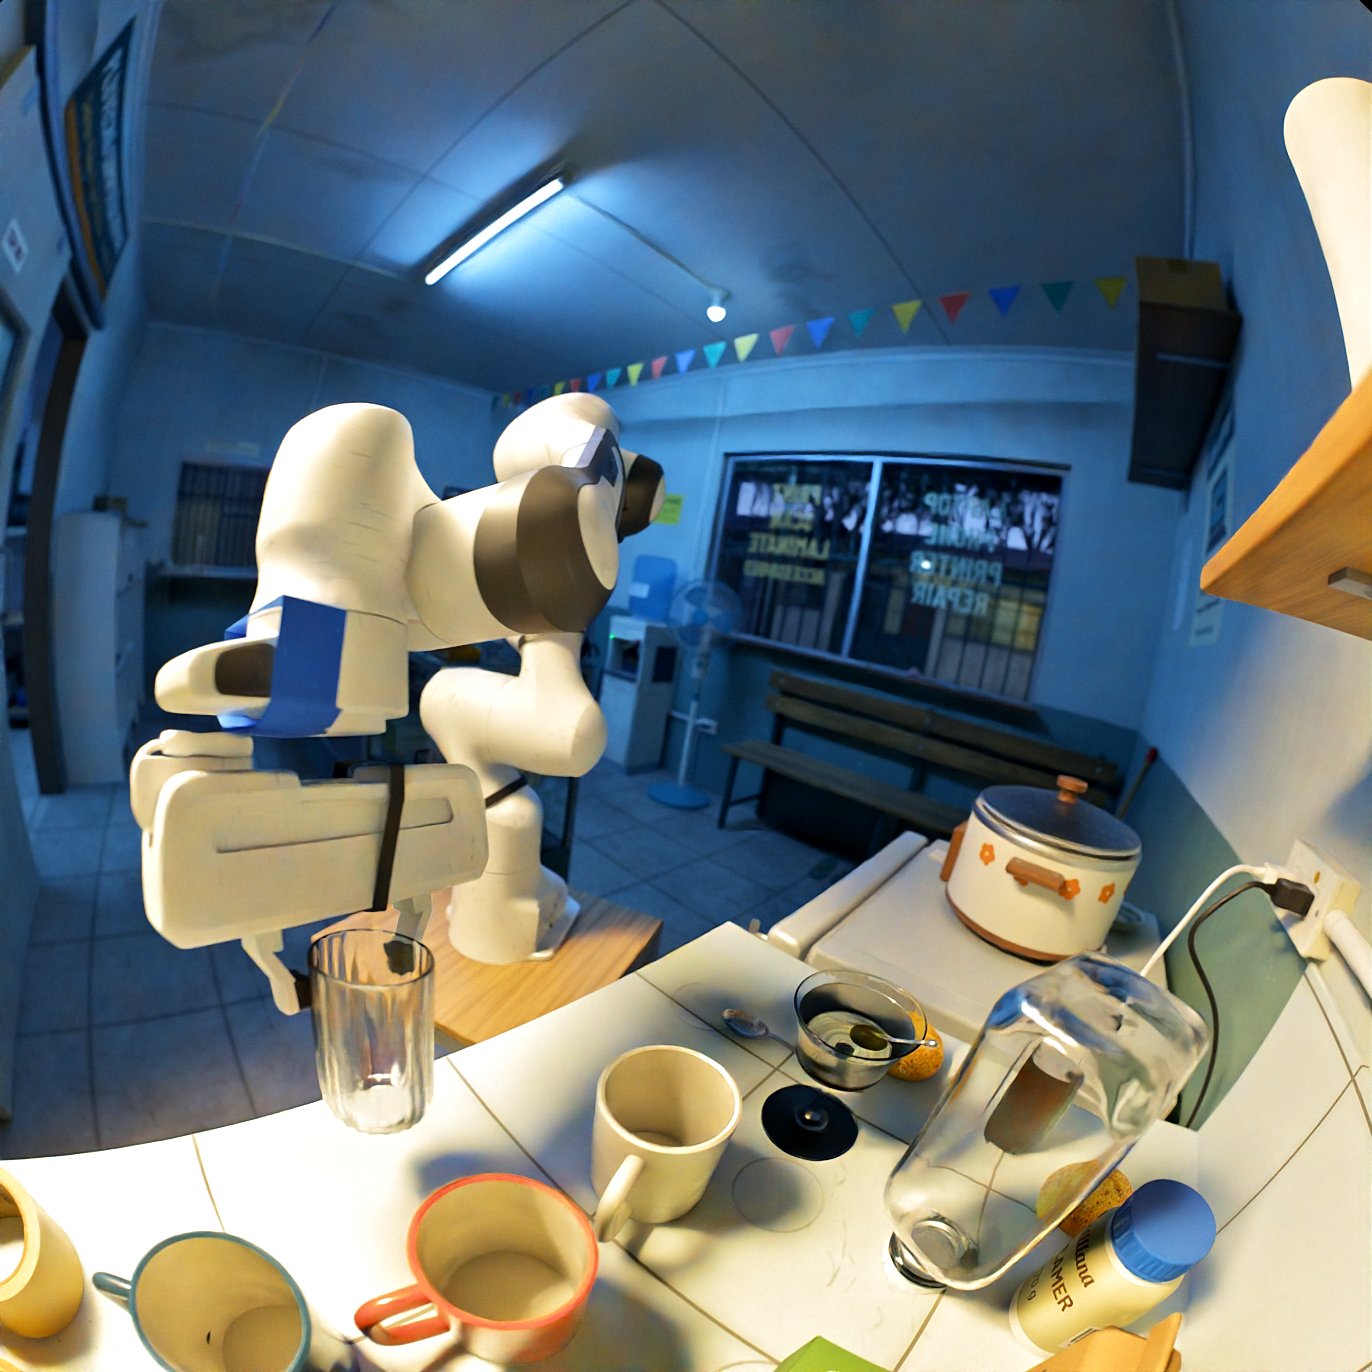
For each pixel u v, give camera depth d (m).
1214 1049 0.266
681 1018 0.432
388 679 0.246
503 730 0.622
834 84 0.868
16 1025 0.532
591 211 1.668
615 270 2.140
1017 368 2.059
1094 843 0.512
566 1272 0.181
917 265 1.674
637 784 3.295
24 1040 0.518
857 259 1.747
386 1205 0.203
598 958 0.733
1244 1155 0.165
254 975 1.137
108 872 1.226
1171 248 0.968
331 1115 0.251
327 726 0.225
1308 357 0.320
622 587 3.853
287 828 0.210
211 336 2.431
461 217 1.689
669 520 3.541
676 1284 0.192
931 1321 0.157
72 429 1.267
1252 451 0.623
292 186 1.267
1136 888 1.011
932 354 2.330
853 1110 0.339
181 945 0.151
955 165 1.062
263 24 0.434
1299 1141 0.118
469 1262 0.180
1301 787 0.342
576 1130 0.298
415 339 3.042
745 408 3.109
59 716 1.493
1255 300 0.471
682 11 0.671
